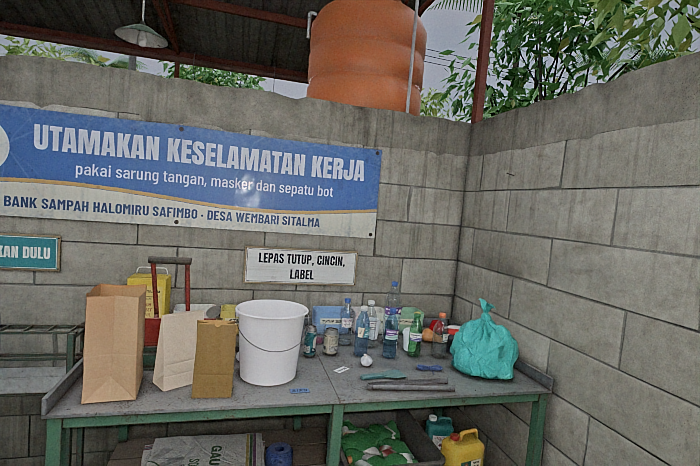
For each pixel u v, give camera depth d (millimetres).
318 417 2373
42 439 2003
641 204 1388
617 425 1424
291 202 2208
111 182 1972
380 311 2365
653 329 1323
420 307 2481
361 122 2279
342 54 2547
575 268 1642
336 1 2606
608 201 1515
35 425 1989
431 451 1817
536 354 1823
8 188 1865
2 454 1964
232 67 5229
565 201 1715
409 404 1538
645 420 1329
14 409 1962
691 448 1193
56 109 1896
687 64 1270
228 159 2105
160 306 1931
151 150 2007
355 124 2270
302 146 2195
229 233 2148
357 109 2267
